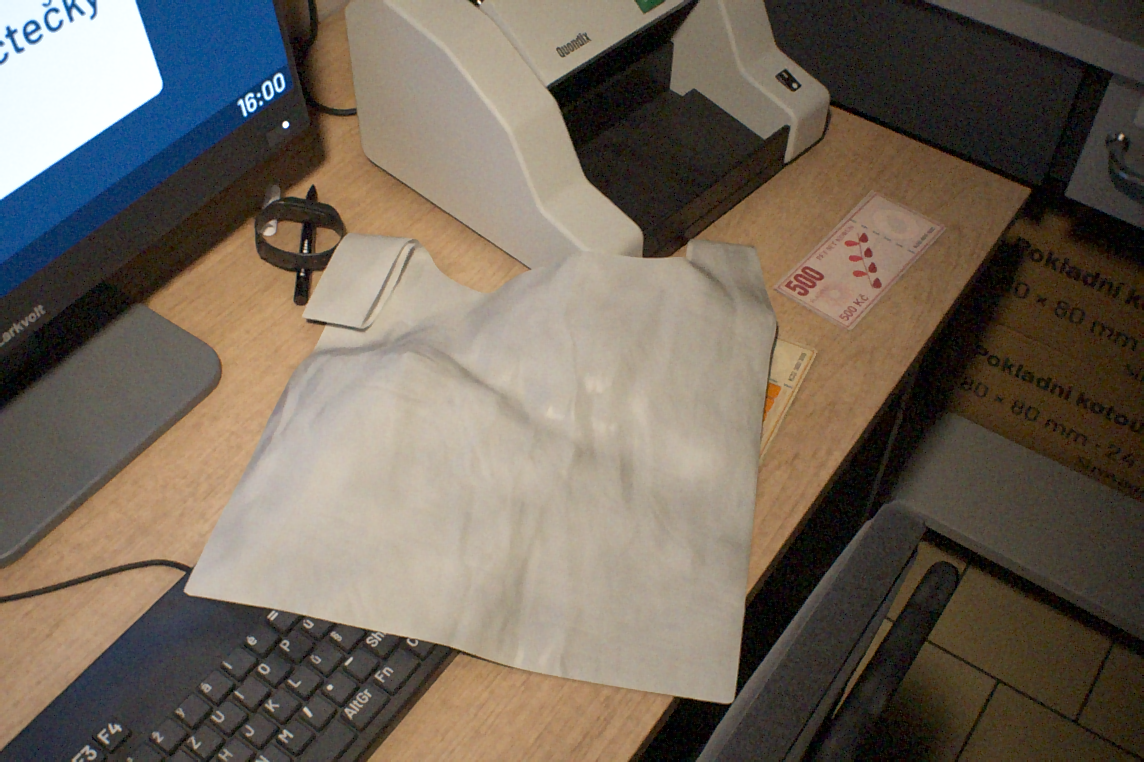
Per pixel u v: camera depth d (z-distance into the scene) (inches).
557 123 36.41
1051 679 63.14
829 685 24.49
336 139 42.98
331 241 39.72
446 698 29.74
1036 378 58.36
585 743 29.10
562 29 36.83
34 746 27.64
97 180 31.31
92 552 32.07
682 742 41.45
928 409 63.03
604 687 30.03
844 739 23.99
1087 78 41.35
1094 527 58.61
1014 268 55.29
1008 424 61.23
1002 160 44.36
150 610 29.97
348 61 45.89
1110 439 58.16
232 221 40.22
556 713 29.57
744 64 41.12
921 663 63.59
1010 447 61.58
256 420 35.01
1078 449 59.68
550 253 37.40
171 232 39.82
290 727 28.18
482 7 36.32
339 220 38.88
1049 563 57.27
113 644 29.35
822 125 42.34
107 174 31.50
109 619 30.84
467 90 35.61
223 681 28.70
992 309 57.48
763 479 34.13
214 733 27.93
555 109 36.29
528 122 35.73
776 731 23.25
